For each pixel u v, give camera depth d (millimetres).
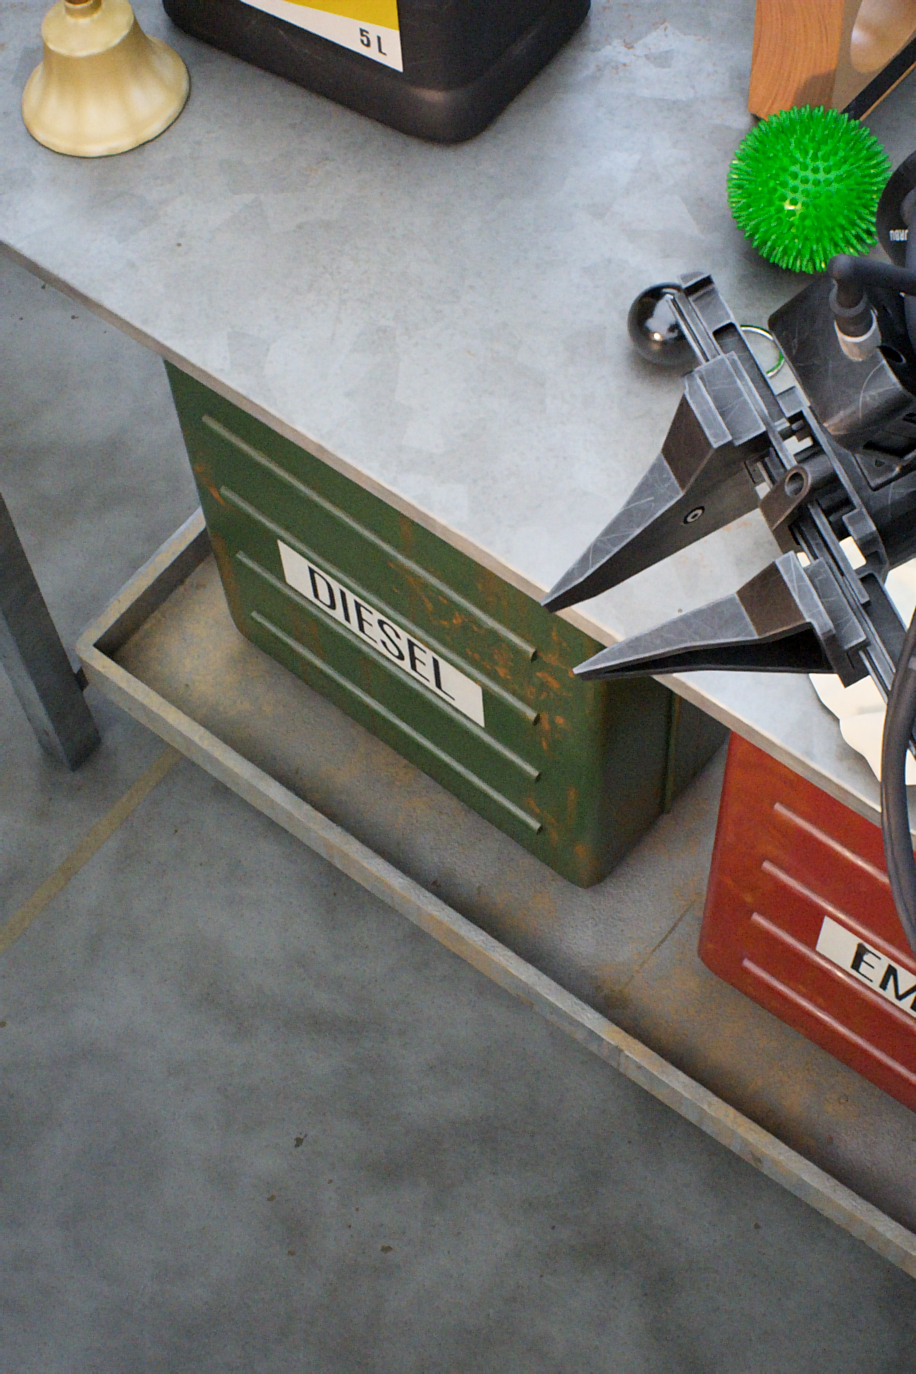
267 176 983
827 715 844
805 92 946
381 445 910
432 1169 1533
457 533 890
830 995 1351
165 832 1663
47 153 997
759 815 1218
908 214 642
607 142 985
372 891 1518
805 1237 1498
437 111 964
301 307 946
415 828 1534
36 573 1776
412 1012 1589
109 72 969
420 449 908
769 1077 1440
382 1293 1492
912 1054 1335
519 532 888
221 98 1008
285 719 1578
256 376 929
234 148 992
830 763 835
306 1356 1472
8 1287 1500
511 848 1525
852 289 532
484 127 984
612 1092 1555
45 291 1914
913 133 983
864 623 650
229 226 969
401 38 933
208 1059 1577
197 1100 1563
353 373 928
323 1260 1504
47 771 1691
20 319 1900
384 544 1272
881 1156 1410
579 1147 1537
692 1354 1463
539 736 1334
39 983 1609
